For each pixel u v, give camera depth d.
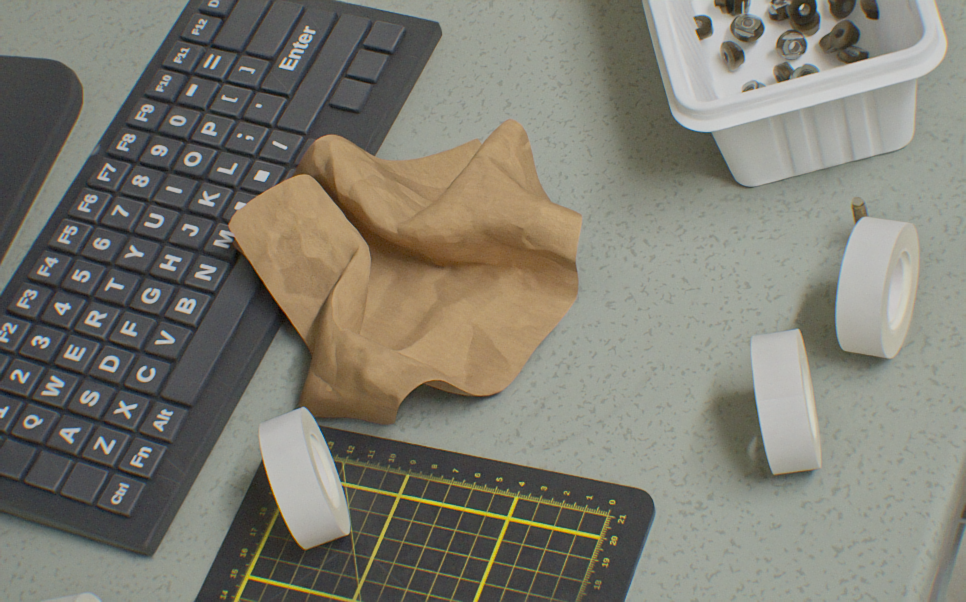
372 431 0.896
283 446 0.830
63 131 1.049
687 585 0.811
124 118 1.023
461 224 0.893
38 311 0.958
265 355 0.937
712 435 0.850
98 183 0.997
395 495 0.868
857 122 0.886
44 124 1.050
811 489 0.822
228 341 0.929
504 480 0.859
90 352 0.938
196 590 0.870
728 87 0.960
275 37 1.031
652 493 0.840
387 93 1.000
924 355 0.846
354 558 0.855
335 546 0.861
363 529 0.862
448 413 0.891
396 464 0.878
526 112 0.985
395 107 0.998
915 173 0.903
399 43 1.017
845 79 0.846
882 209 0.896
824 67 0.952
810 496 0.821
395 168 0.965
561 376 0.887
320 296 0.919
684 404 0.862
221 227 0.966
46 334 0.949
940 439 0.821
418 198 0.948
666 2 0.906
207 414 0.910
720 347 0.875
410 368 0.854
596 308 0.904
